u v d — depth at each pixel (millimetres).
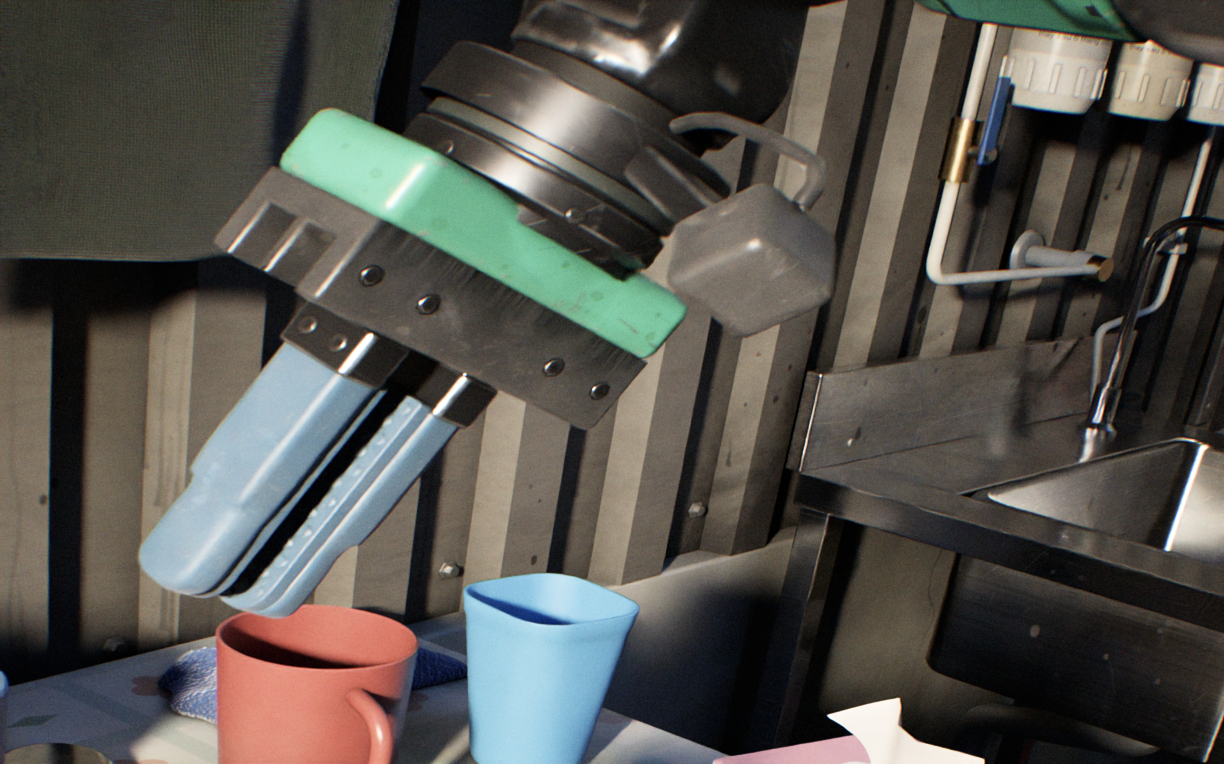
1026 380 1539
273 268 307
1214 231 1772
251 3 680
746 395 1293
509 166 304
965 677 1381
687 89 306
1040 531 1259
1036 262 1462
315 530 347
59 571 922
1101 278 1439
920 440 1447
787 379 1301
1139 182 1572
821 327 1342
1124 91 1283
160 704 870
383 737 717
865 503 1309
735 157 1131
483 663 806
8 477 843
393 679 744
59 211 680
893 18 1219
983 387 1485
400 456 344
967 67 1318
